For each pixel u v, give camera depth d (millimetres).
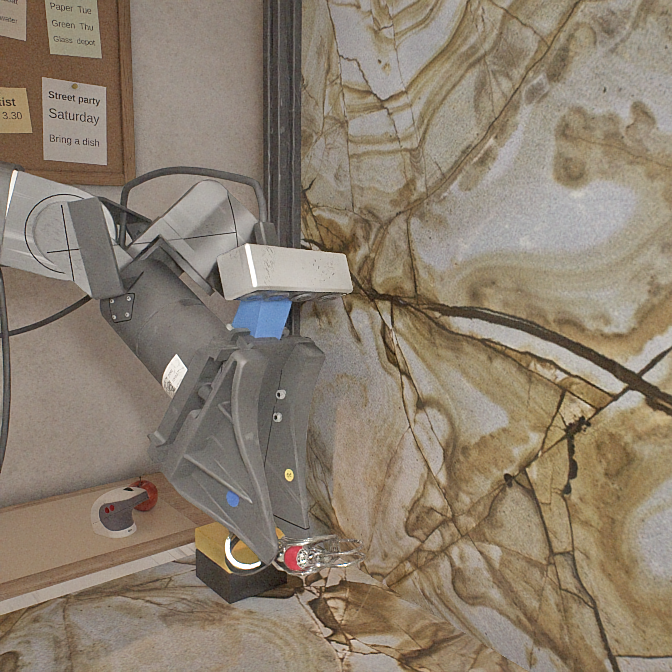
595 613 532
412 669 588
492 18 552
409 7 617
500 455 588
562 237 523
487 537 608
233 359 393
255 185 410
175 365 437
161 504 1499
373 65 659
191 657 599
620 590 514
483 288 585
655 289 472
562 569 551
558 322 532
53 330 1516
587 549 532
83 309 1549
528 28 528
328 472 776
